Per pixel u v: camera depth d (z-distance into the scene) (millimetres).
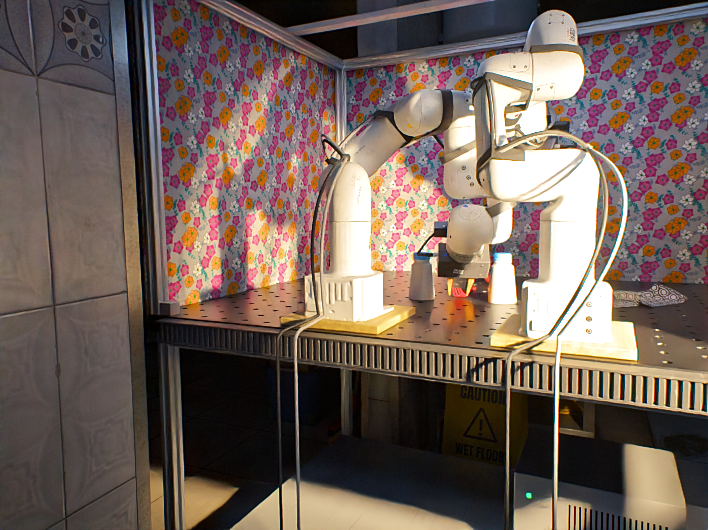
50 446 741
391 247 1816
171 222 1170
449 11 2195
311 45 1610
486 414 1903
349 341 877
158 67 1128
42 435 730
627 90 1475
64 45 742
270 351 952
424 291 1230
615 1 5840
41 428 728
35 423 720
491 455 1875
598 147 1516
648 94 1453
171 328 1047
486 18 2088
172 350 1130
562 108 1548
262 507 1459
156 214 1085
